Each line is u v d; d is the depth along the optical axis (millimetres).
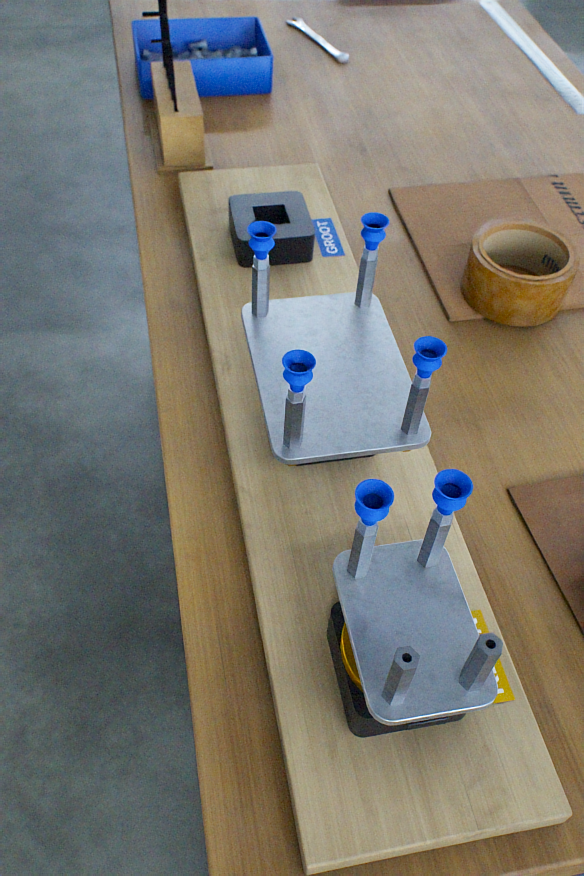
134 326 1973
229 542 552
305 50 1045
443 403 648
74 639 1432
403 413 528
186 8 1109
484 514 578
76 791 1269
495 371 675
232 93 956
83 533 1577
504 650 490
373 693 403
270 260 720
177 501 573
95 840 1225
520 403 652
